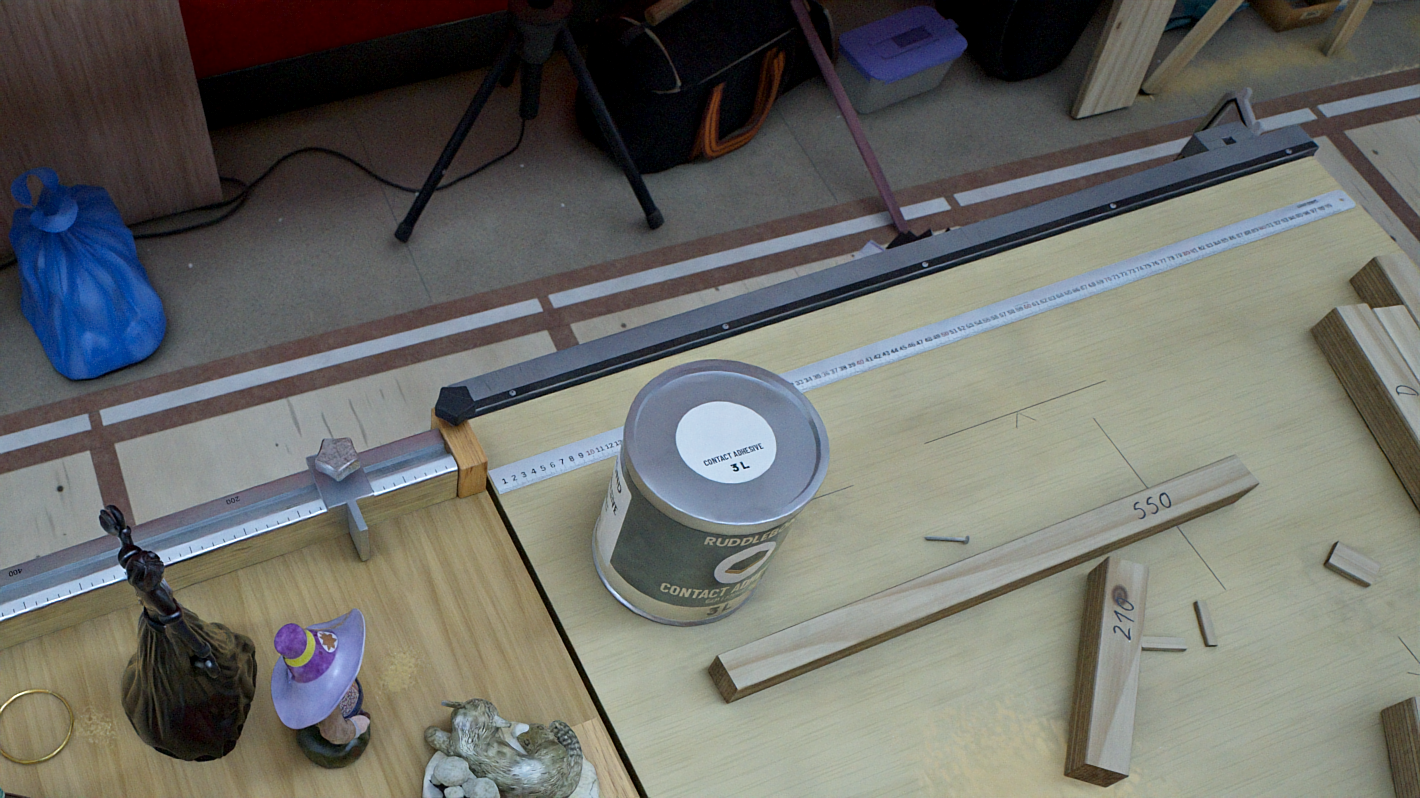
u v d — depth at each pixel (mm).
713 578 787
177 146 1888
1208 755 815
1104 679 806
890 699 835
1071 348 961
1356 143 2043
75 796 815
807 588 873
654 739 826
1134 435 925
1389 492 900
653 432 747
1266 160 1039
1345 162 2024
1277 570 874
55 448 1811
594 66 1911
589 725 830
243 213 2006
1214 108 1512
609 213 1994
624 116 1927
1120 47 1968
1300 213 1017
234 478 1783
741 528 719
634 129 1934
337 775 819
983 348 962
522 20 1665
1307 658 844
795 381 949
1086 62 2133
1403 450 896
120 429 1823
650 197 1906
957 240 1005
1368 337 924
